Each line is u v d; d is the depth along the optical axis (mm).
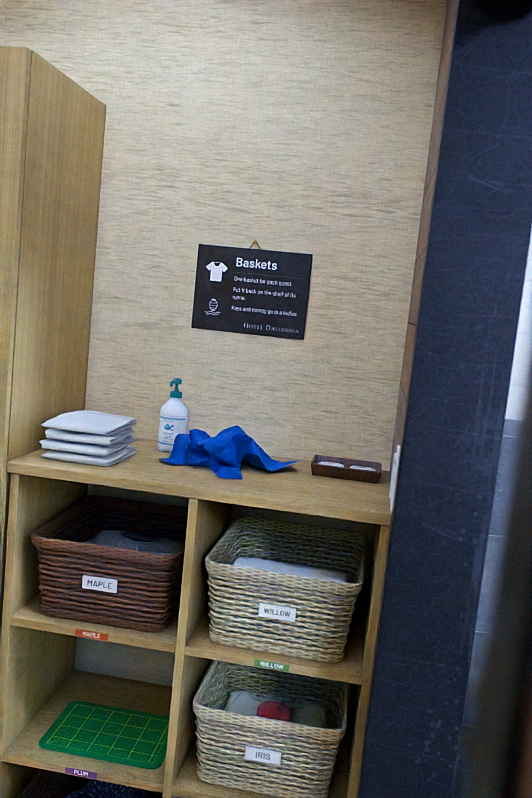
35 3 1981
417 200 1886
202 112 1944
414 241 1898
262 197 1944
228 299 1980
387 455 1965
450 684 1318
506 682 285
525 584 274
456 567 1295
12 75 1550
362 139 1891
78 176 1856
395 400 1947
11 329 1613
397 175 1887
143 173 1985
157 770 1739
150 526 2044
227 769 1693
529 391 306
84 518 2012
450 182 1230
